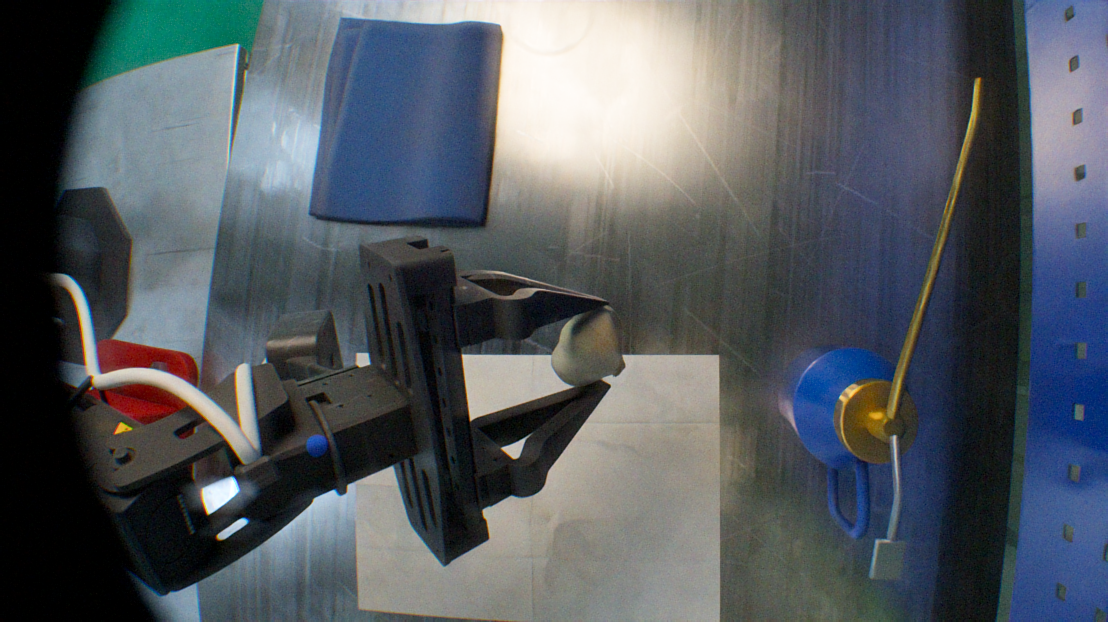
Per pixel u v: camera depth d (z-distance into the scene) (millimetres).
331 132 444
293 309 434
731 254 440
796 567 416
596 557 416
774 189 445
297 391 215
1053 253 357
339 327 432
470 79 434
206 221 522
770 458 424
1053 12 362
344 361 430
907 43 458
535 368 430
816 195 445
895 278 438
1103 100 312
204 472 419
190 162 529
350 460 207
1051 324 353
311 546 414
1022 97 739
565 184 445
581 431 425
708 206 443
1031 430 363
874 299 436
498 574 414
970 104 453
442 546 238
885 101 453
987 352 433
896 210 444
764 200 444
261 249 438
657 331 433
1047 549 328
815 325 434
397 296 203
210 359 429
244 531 192
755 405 428
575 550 416
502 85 453
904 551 284
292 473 190
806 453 424
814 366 369
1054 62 362
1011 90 455
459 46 435
